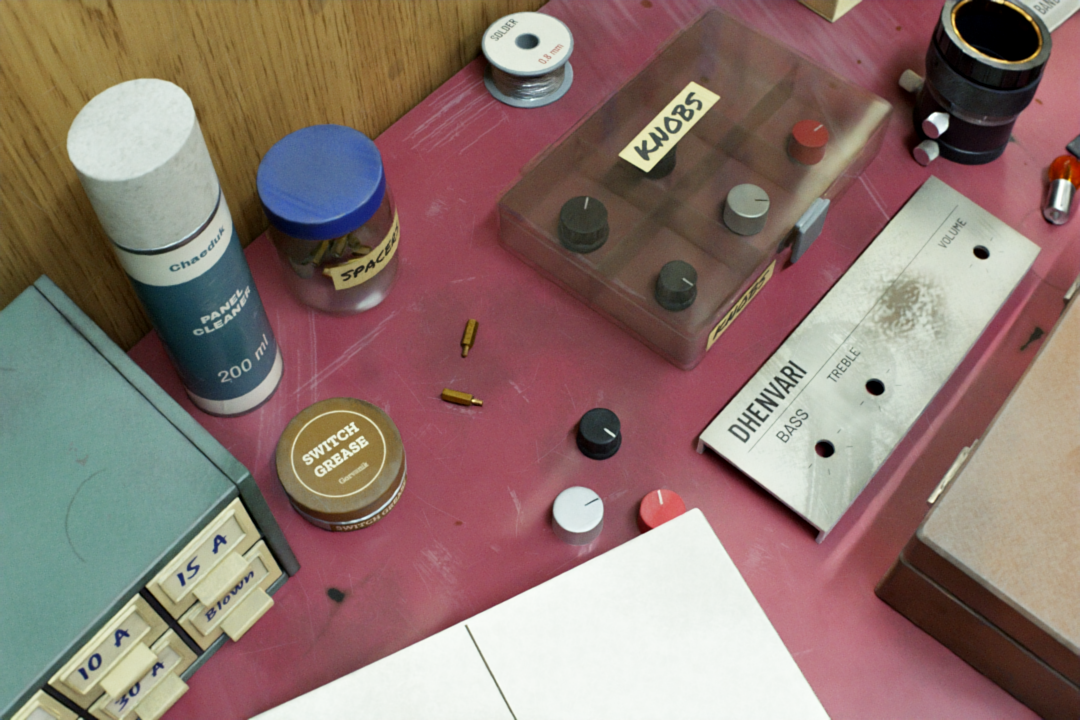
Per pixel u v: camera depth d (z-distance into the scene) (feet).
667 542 1.453
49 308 1.614
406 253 2.084
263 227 2.116
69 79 1.526
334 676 1.692
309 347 1.985
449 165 2.187
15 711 1.325
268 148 1.992
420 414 1.919
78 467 1.483
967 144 2.148
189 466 1.486
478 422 1.911
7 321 1.603
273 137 1.985
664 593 1.419
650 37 2.363
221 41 1.735
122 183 1.387
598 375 1.955
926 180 2.172
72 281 1.774
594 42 2.355
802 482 1.795
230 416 1.910
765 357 1.972
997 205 2.143
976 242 2.032
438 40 2.206
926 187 2.096
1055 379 1.664
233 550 1.564
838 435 1.836
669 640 1.388
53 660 1.345
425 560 1.789
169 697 1.602
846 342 1.925
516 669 1.370
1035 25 2.017
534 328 2.002
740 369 1.960
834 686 1.679
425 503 1.838
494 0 2.273
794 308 2.022
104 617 1.382
